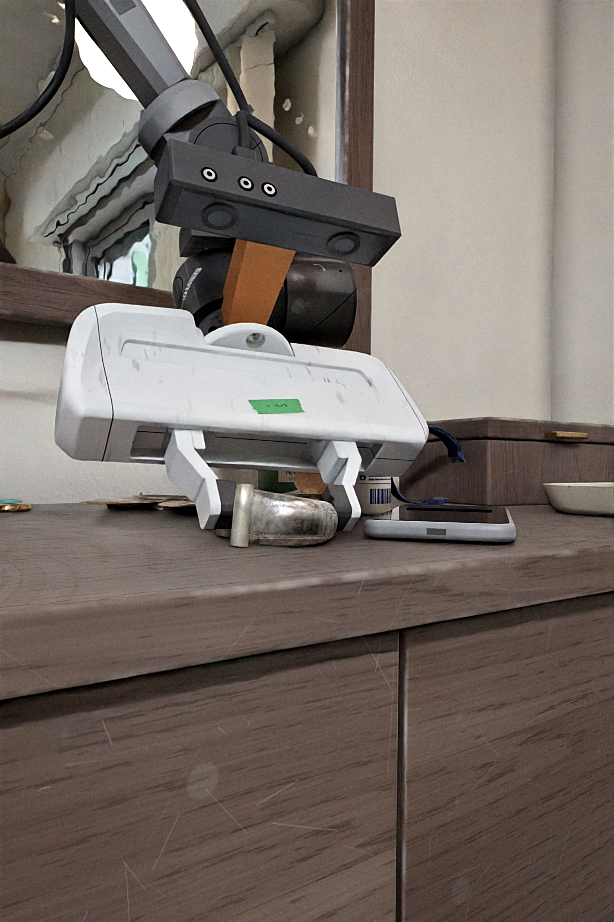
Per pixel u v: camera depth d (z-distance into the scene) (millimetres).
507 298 1000
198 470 311
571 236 1039
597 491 507
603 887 336
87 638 173
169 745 199
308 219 334
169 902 200
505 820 291
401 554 275
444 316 922
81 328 326
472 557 269
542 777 306
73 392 303
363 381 398
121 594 184
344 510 330
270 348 376
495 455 640
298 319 420
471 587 259
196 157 312
